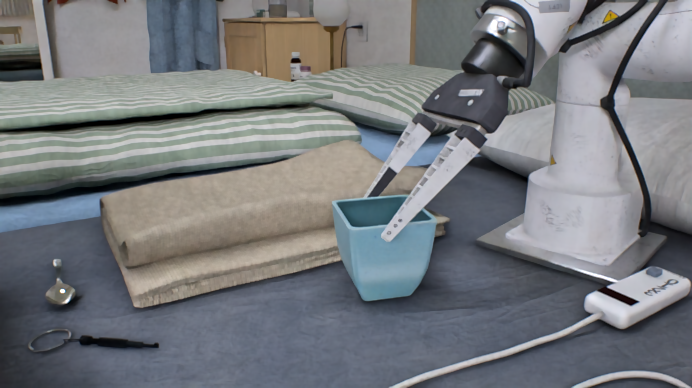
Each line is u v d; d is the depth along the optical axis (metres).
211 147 0.964
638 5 0.522
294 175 0.806
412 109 1.203
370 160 0.819
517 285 0.585
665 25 0.515
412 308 0.538
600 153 0.608
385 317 0.522
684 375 0.431
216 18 2.682
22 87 1.179
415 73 1.484
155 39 2.578
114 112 0.938
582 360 0.453
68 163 0.859
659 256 0.652
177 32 2.626
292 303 0.545
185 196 0.723
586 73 0.592
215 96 1.071
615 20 0.535
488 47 0.511
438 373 0.429
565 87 0.612
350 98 1.398
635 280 0.540
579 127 0.608
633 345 0.473
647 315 0.504
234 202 0.727
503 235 0.691
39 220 0.820
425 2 1.879
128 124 1.013
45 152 0.851
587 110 0.598
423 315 0.526
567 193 0.613
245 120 1.039
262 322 0.512
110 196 0.717
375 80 1.410
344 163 0.816
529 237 0.669
